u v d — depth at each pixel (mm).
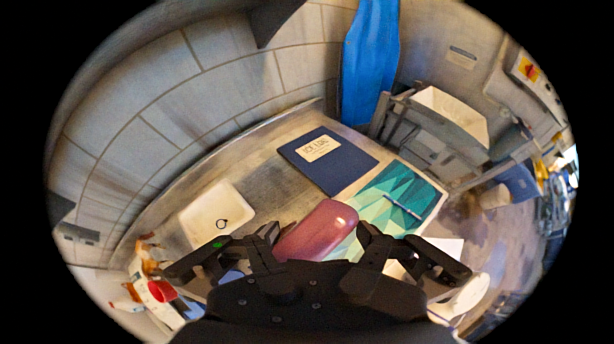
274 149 482
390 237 81
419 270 51
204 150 415
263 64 294
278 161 456
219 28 117
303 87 461
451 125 280
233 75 275
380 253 57
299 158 432
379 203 363
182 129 303
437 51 265
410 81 552
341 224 108
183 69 170
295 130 521
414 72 480
